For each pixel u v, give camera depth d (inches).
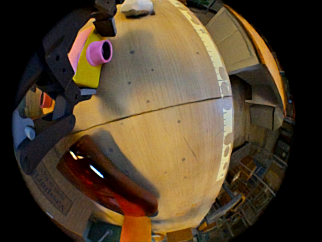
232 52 10.17
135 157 4.67
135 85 3.86
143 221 6.05
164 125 4.31
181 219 7.68
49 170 3.00
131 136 4.39
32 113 3.50
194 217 7.97
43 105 2.12
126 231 4.16
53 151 4.28
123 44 3.29
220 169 5.21
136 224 5.37
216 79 3.81
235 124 41.91
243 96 37.80
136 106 4.08
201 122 4.33
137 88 3.90
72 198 3.98
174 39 3.27
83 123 4.17
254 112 35.08
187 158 4.78
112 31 2.07
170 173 4.99
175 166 4.88
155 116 4.21
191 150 4.67
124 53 3.44
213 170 5.18
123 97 3.97
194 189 5.57
